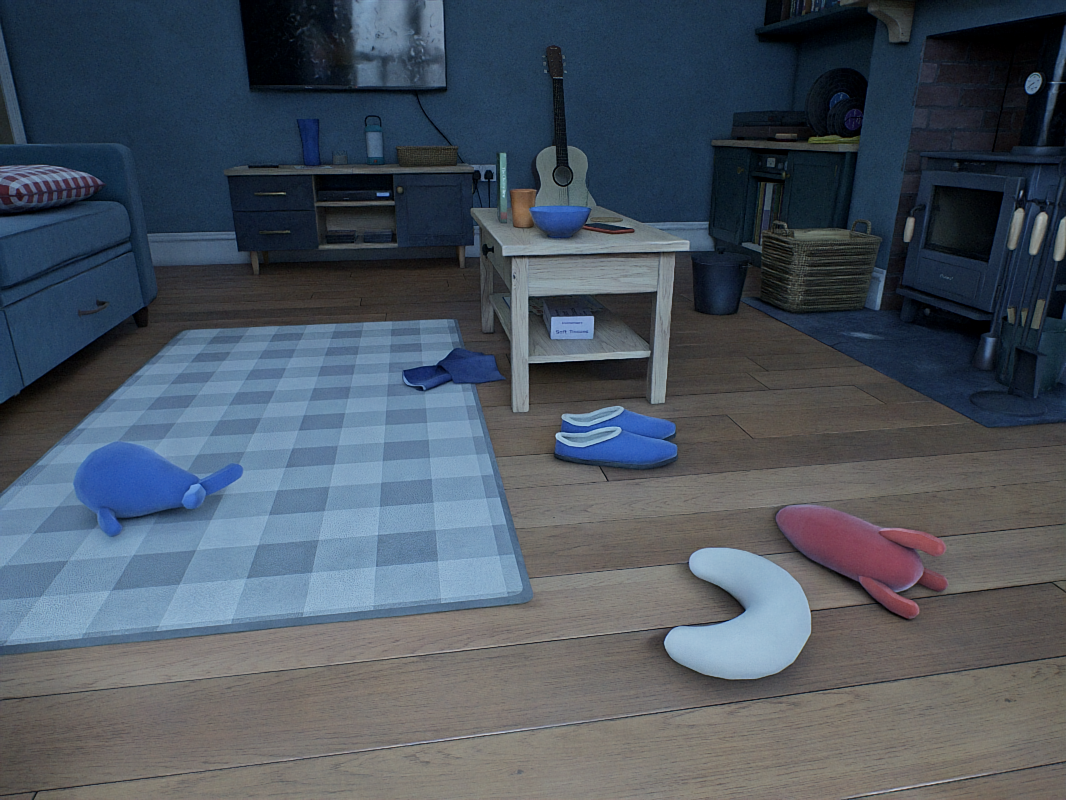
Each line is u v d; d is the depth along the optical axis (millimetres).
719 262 2645
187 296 3056
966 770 788
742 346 2351
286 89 3574
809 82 3837
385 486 1410
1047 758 802
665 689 907
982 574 1141
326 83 3513
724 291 2698
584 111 3851
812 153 3055
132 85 3455
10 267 1636
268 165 3375
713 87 3919
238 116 3581
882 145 2705
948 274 2317
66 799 751
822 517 1139
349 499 1360
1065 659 954
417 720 858
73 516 1297
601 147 3933
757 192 3687
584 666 946
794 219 3246
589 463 1512
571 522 1294
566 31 3696
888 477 1462
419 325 2574
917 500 1370
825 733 839
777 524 1211
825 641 992
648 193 4066
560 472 1485
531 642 991
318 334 2461
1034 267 2109
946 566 1162
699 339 2428
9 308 1650
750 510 1334
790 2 3642
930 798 754
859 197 2865
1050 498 1376
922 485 1429
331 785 771
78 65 3387
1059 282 2142
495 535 1240
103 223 2152
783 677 926
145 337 2448
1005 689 903
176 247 3732
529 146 3868
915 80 2505
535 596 1088
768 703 883
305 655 964
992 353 1824
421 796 759
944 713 866
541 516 1314
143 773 784
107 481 1216
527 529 1271
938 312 2407
